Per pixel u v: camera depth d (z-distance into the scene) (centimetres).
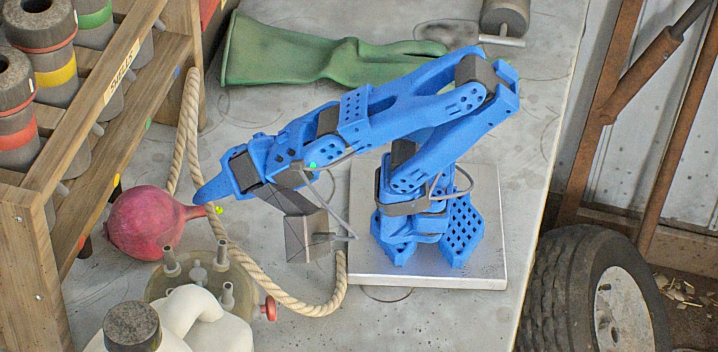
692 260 238.3
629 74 203.4
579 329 193.1
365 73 136.7
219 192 112.2
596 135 213.7
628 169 229.6
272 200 108.1
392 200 111.1
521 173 129.2
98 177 108.0
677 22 195.1
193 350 93.0
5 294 100.8
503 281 117.4
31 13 94.9
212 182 112.5
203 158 128.6
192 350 92.9
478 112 103.2
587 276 197.4
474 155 130.7
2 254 96.8
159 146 129.5
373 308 116.4
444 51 139.9
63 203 105.8
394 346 113.6
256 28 140.0
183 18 119.9
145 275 117.9
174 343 87.2
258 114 133.4
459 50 104.6
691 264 239.2
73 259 102.9
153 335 83.9
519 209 125.8
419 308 116.7
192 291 92.3
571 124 225.5
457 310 116.7
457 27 144.8
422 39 143.0
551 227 246.3
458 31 144.3
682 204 232.3
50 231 103.2
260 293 117.0
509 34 141.8
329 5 146.5
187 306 91.2
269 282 109.5
